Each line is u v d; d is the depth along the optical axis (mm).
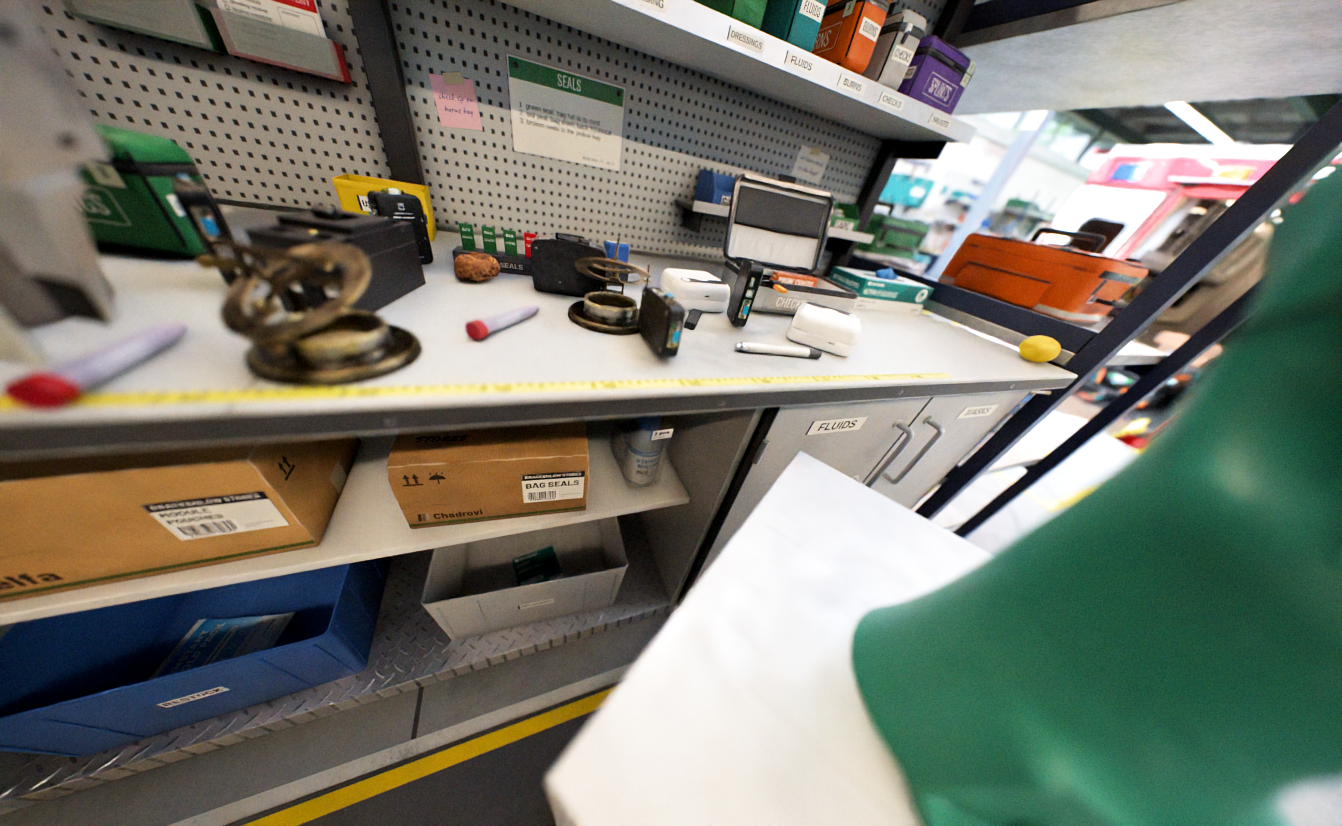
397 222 428
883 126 859
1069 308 913
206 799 622
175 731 586
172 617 704
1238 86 781
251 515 452
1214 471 127
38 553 388
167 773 638
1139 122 6118
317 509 530
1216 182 2618
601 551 994
